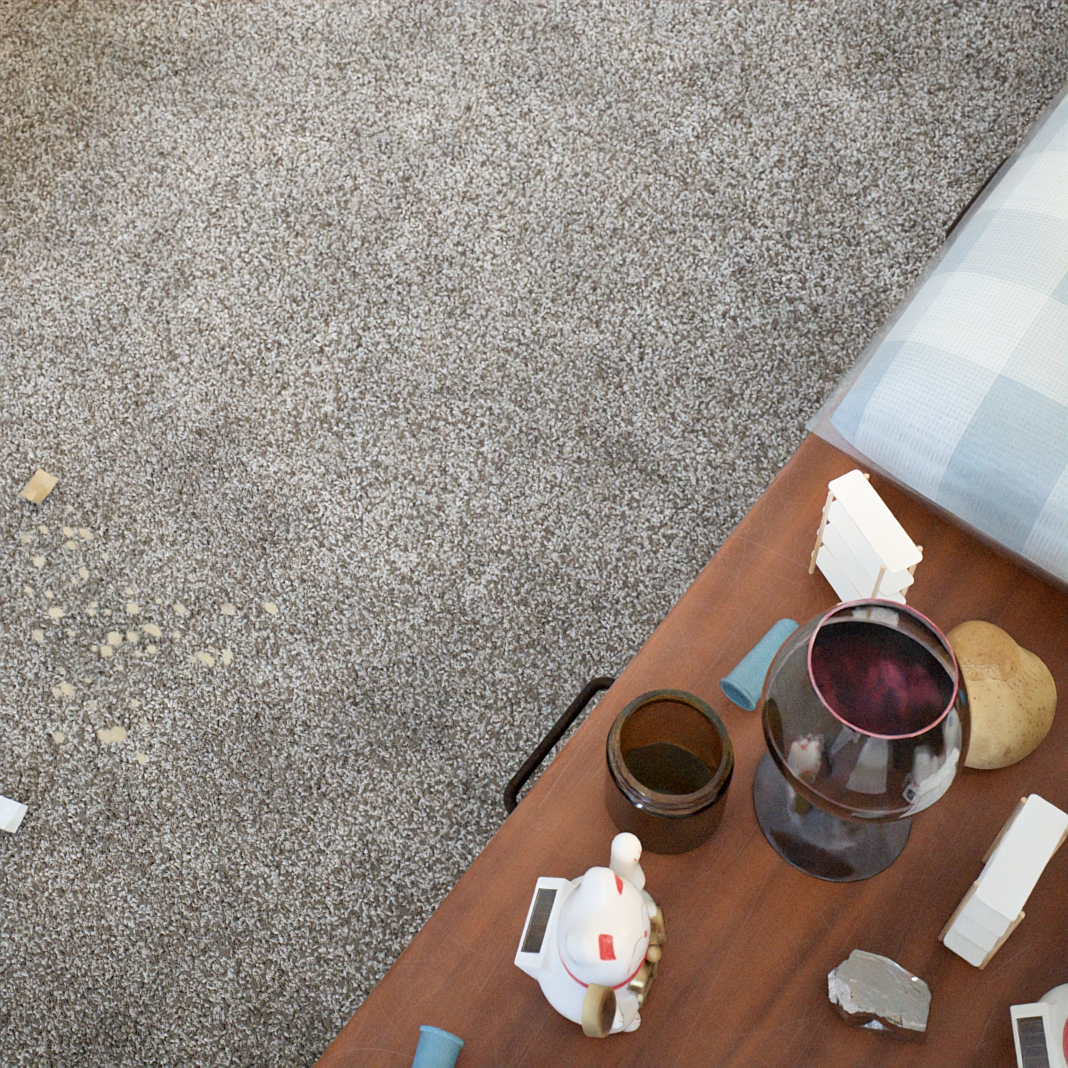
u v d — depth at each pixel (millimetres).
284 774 1597
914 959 970
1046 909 980
